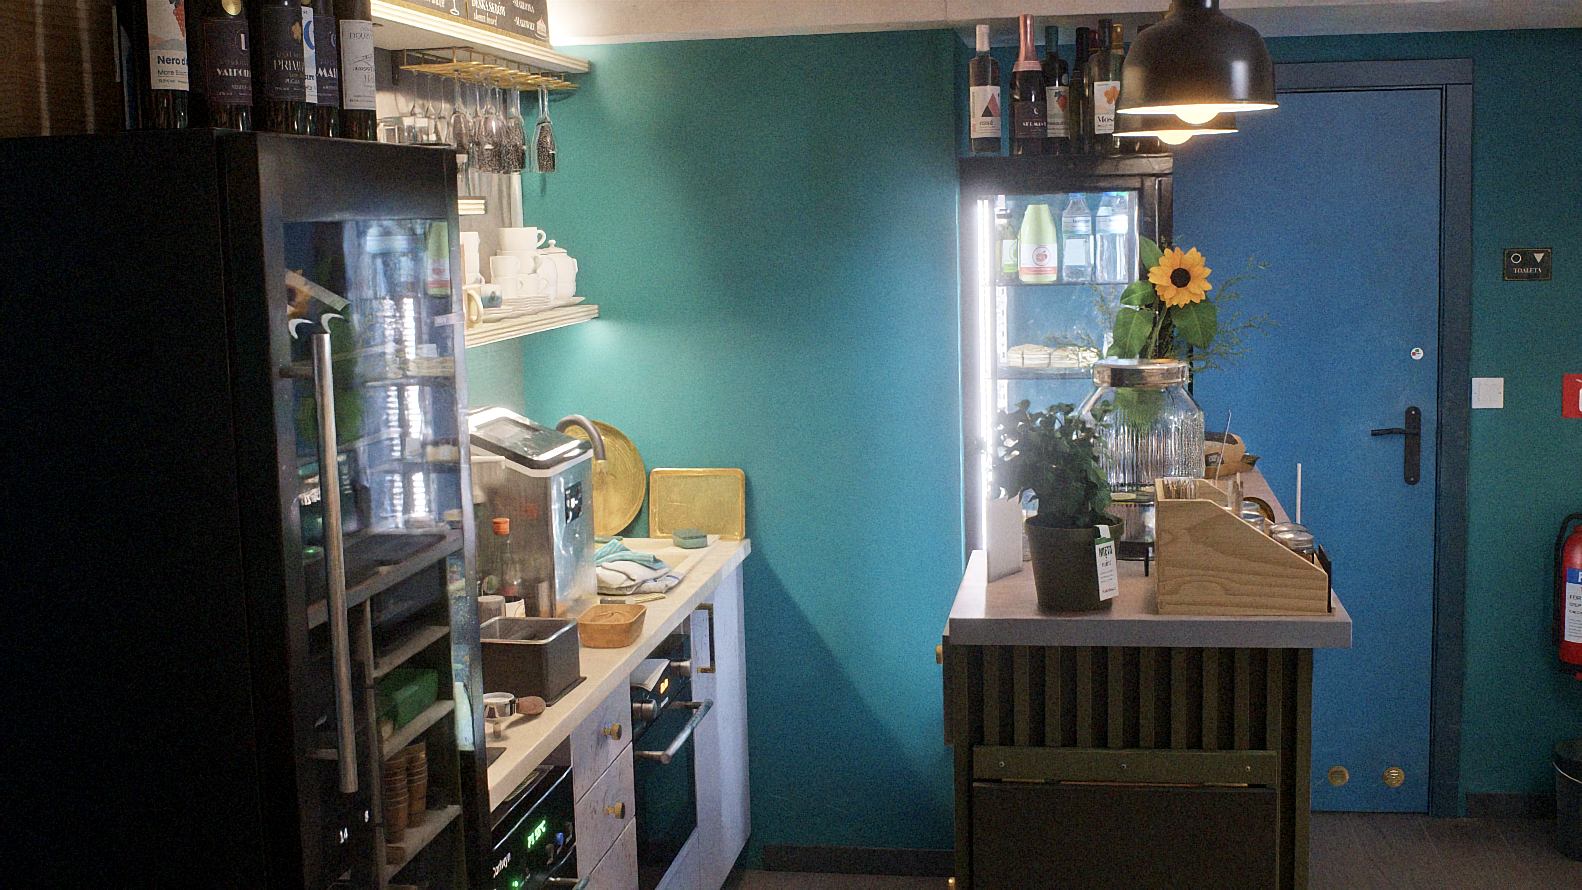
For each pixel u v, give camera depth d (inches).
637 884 140.83
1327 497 194.61
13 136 75.24
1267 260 192.45
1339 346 192.34
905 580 181.06
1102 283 160.19
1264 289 192.90
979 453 99.15
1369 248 190.49
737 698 180.54
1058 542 97.03
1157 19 169.11
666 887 150.41
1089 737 98.64
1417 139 188.21
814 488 181.41
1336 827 194.71
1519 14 169.93
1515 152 186.60
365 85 91.19
